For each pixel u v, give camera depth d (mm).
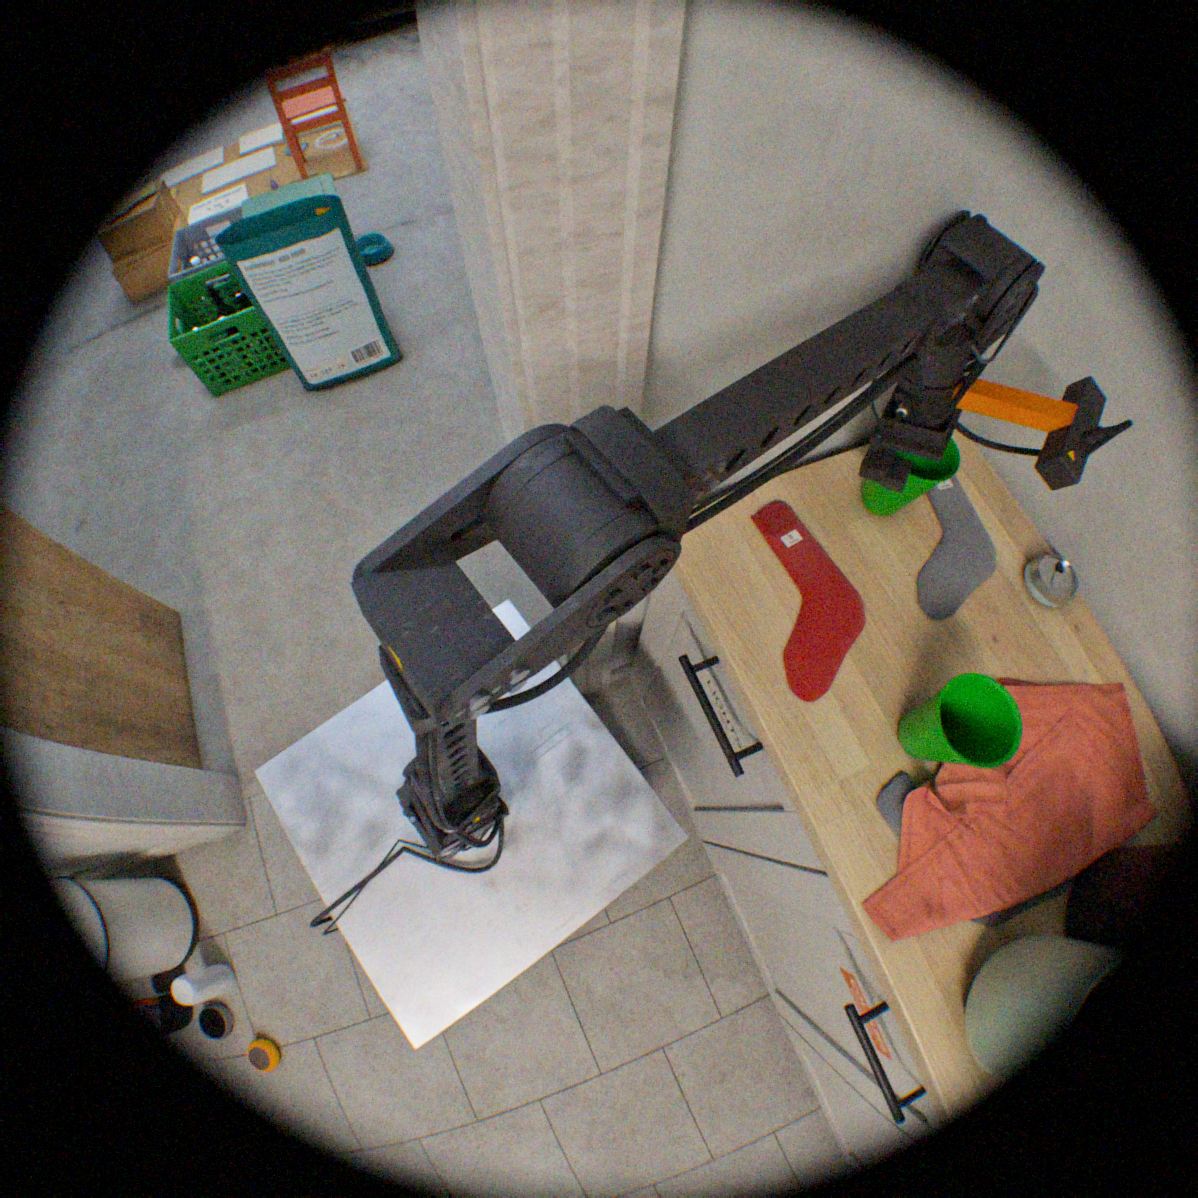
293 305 1492
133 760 997
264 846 1289
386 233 2159
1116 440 524
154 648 1334
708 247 348
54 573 1038
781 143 294
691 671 641
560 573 233
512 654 221
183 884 1241
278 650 1481
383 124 2531
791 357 300
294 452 1729
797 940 793
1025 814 518
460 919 635
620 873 660
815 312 451
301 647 1486
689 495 240
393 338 1800
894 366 361
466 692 219
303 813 673
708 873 1303
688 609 692
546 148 242
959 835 506
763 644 583
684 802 1277
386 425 1774
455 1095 1099
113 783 908
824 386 293
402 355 1883
